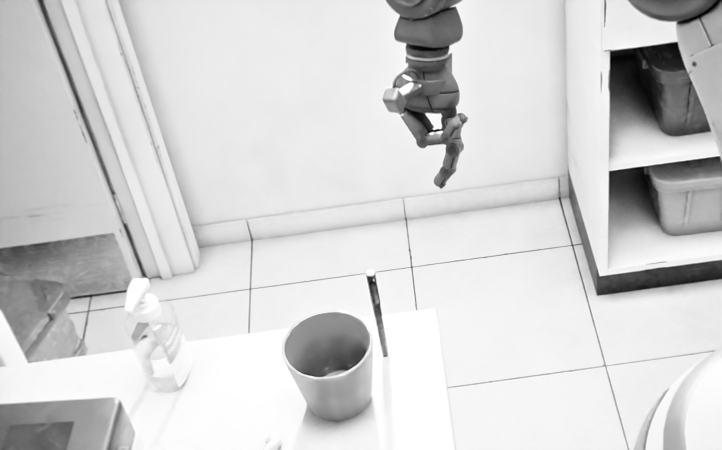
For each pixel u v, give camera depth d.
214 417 1.367
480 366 2.581
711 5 0.791
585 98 2.471
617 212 2.744
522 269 2.800
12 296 2.378
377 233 2.946
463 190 2.932
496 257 2.839
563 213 2.937
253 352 1.439
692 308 2.653
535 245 2.858
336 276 2.842
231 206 2.896
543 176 2.933
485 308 2.714
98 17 2.389
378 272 2.838
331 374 1.390
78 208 2.671
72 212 2.678
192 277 2.887
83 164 2.588
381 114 2.750
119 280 2.836
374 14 2.563
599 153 2.383
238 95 2.672
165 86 2.636
